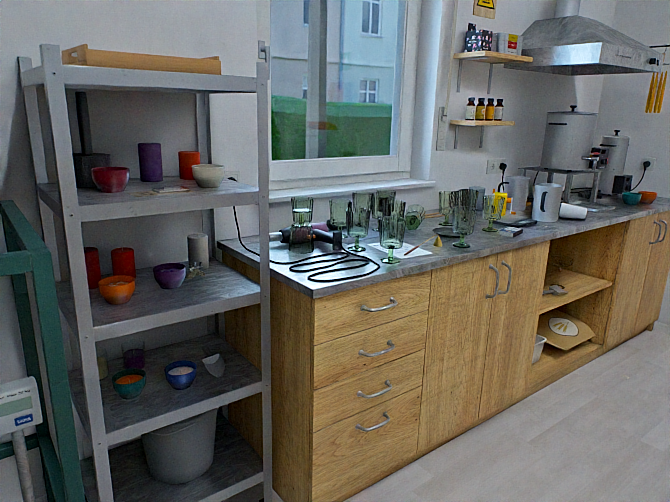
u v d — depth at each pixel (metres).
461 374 2.031
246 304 1.549
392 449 1.865
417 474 1.987
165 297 1.498
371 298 1.605
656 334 3.321
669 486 1.955
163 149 1.730
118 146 1.639
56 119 1.122
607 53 2.375
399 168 2.595
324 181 2.348
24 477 1.145
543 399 2.531
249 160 1.940
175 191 1.397
